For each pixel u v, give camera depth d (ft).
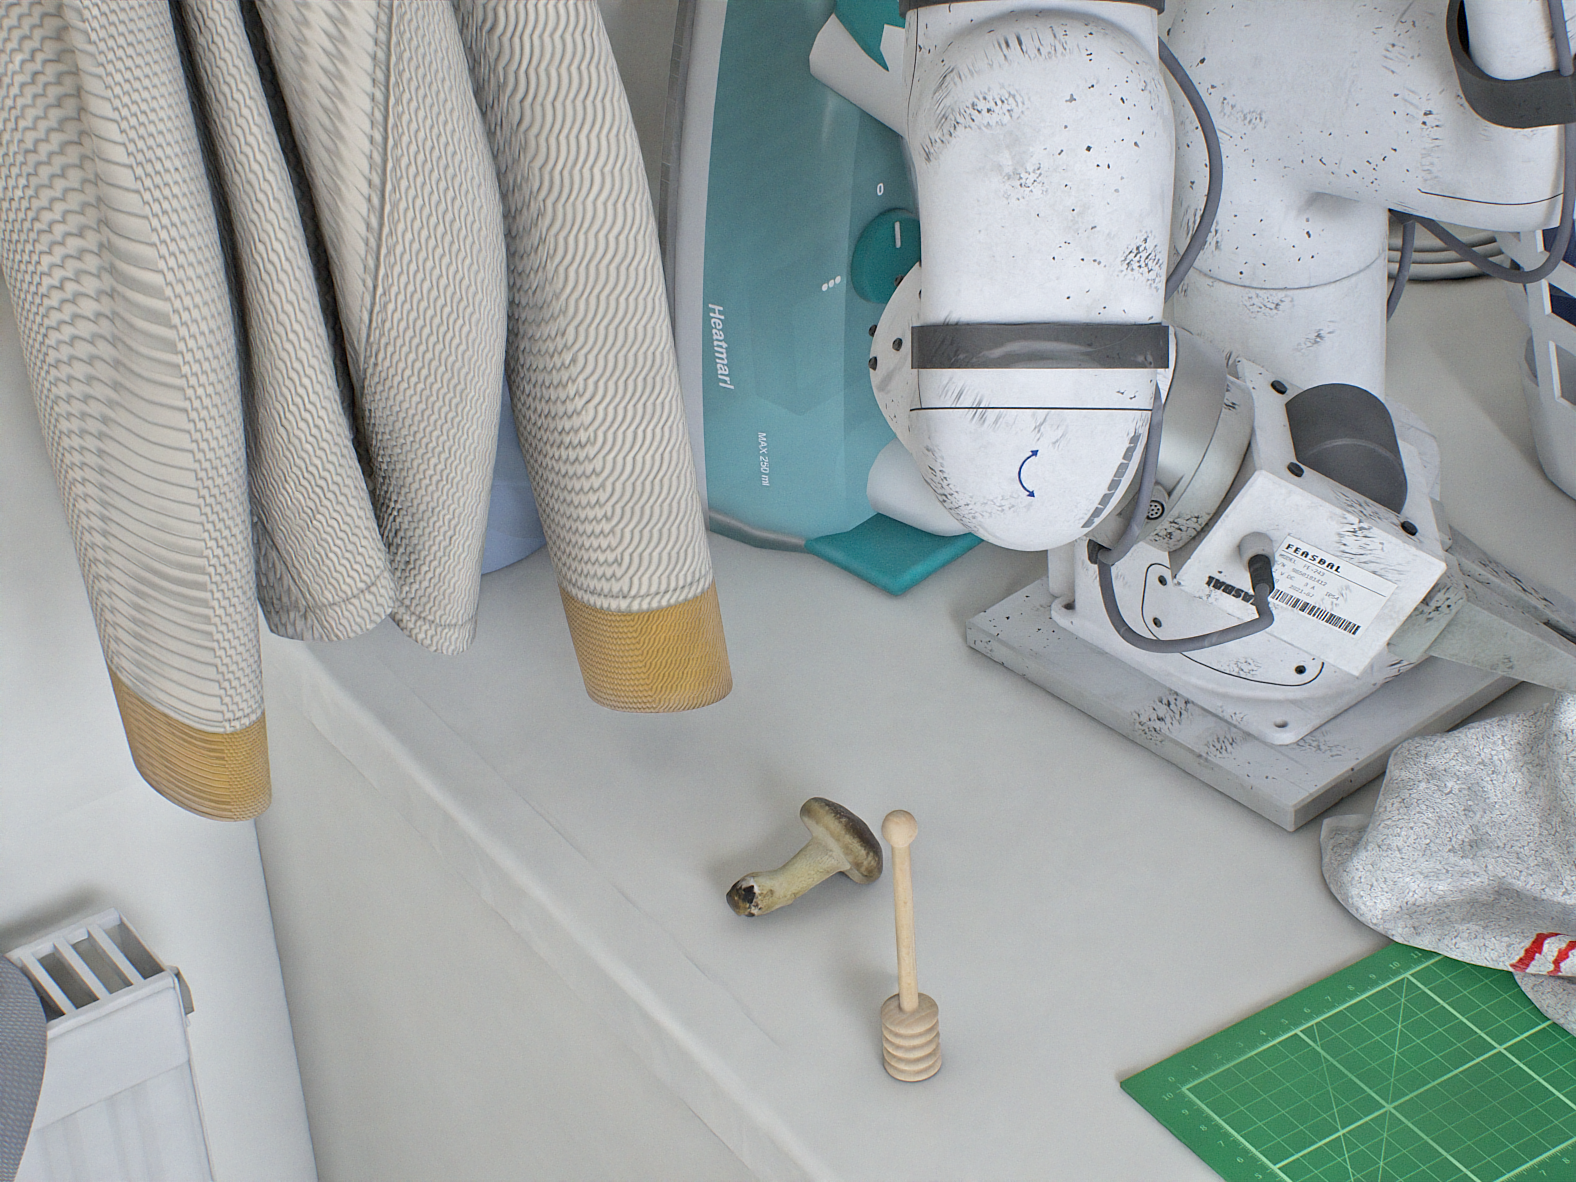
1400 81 4.624
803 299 5.346
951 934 4.865
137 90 4.373
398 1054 5.894
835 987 4.798
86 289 4.585
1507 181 4.568
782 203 5.296
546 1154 5.492
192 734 4.886
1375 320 4.953
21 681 5.734
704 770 5.165
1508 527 5.498
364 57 4.466
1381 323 4.975
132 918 6.043
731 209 5.334
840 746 5.188
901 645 5.362
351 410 4.908
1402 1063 4.610
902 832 4.466
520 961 5.300
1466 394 5.780
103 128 4.390
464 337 4.633
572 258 4.713
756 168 5.289
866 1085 4.652
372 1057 6.008
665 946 4.881
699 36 5.285
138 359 4.525
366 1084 6.083
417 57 4.494
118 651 4.916
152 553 4.712
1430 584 4.453
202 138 4.618
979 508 4.225
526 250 4.730
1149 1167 4.510
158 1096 5.792
